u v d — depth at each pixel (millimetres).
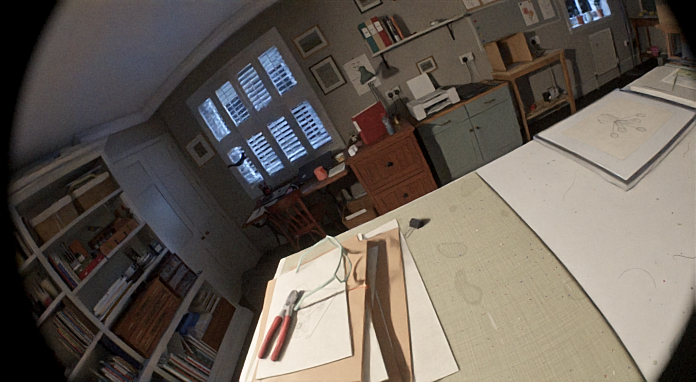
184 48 1551
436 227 525
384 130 1927
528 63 1801
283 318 452
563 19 1816
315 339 369
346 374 289
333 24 2001
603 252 246
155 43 1177
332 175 1950
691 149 197
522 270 321
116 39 813
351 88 2277
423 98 2030
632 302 164
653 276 160
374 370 285
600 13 1662
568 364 171
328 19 1978
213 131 2374
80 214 1040
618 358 131
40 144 740
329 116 2396
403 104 2297
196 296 1710
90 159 1143
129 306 1158
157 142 2145
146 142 1965
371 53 1957
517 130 1966
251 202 2824
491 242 405
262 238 3063
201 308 1625
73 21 438
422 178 1900
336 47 2101
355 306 403
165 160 2196
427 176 1890
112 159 1508
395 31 1868
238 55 2049
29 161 693
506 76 1945
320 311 426
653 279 158
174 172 2273
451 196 589
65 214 853
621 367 120
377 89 2282
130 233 1335
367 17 1974
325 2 1902
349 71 2201
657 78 366
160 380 978
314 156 2533
